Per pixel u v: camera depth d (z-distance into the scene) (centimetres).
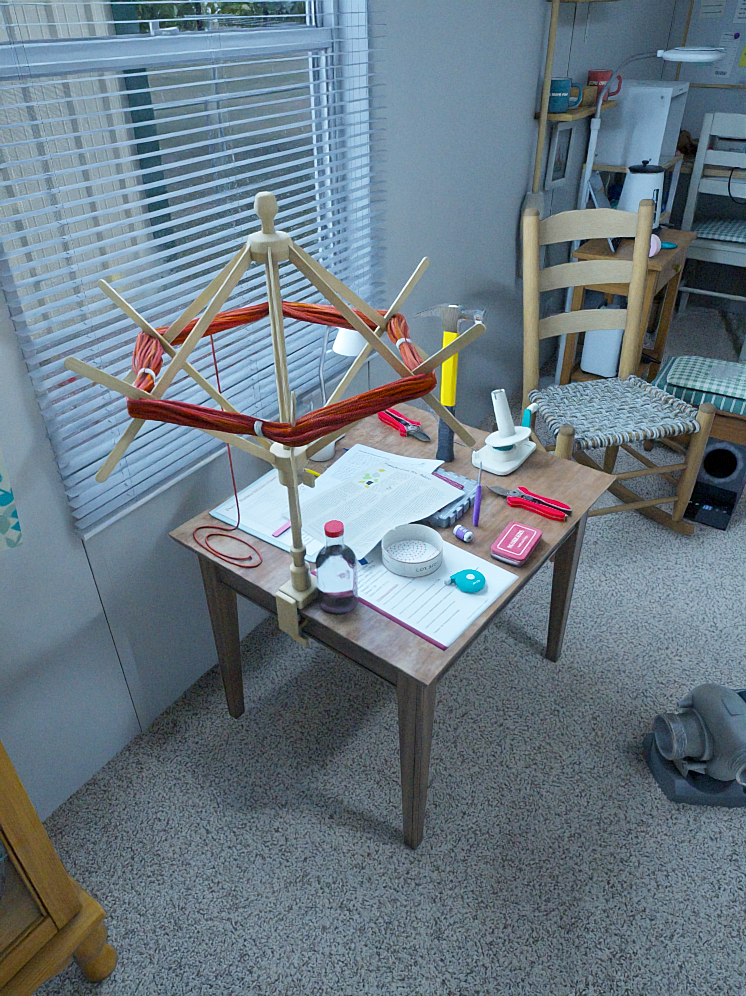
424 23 164.9
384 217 175.6
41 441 114.2
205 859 134.0
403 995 115.6
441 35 172.0
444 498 134.4
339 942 122.3
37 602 123.4
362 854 134.3
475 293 232.7
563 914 125.5
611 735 155.8
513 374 285.7
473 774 148.3
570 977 117.1
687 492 200.9
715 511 215.1
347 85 156.9
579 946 121.2
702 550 206.3
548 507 133.4
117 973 118.7
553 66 229.1
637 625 182.3
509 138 218.9
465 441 89.8
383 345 86.5
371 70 153.6
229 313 104.7
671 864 132.1
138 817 141.7
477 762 150.6
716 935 122.0
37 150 97.8
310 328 159.8
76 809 142.6
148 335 97.8
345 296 95.3
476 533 129.6
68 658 133.4
